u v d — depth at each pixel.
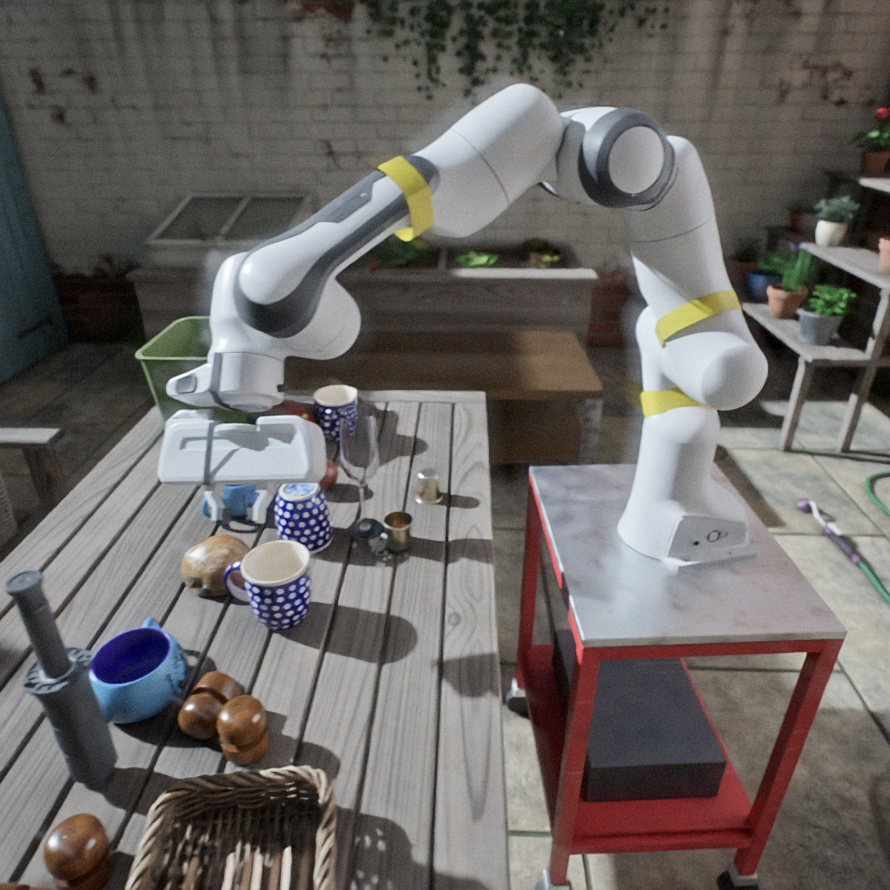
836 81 3.167
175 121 3.379
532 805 1.408
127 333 3.936
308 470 0.736
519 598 1.974
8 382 3.454
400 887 0.593
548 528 1.131
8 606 0.923
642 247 0.851
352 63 3.222
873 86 3.173
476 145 0.715
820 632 0.911
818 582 2.025
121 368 3.606
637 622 0.929
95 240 3.685
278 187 3.508
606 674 1.316
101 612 0.908
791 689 1.669
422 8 3.102
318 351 0.767
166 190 3.542
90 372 3.571
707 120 3.273
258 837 0.627
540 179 0.775
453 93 3.265
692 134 3.302
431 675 0.806
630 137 0.695
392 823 0.645
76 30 3.209
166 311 3.061
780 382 3.377
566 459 2.378
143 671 0.808
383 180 0.688
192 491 1.178
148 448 1.324
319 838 0.585
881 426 2.937
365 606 0.914
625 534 1.092
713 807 1.175
